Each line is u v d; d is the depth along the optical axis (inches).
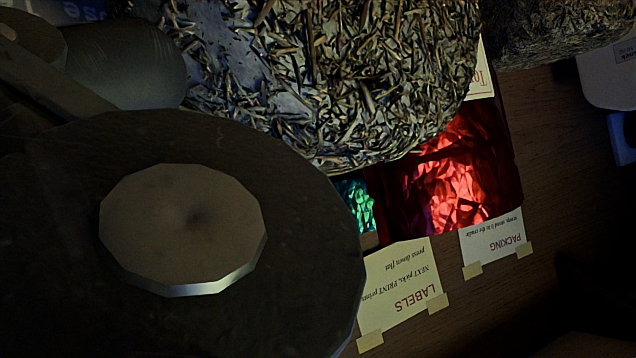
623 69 21.61
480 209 8.89
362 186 11.40
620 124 28.07
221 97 3.87
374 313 18.49
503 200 9.21
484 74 9.35
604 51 22.20
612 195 27.69
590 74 23.07
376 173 9.07
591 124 27.24
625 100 21.86
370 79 3.97
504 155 9.49
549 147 25.07
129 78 2.69
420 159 8.71
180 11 3.46
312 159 4.22
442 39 4.93
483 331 21.44
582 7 11.80
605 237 26.95
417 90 4.47
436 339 20.00
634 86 21.35
